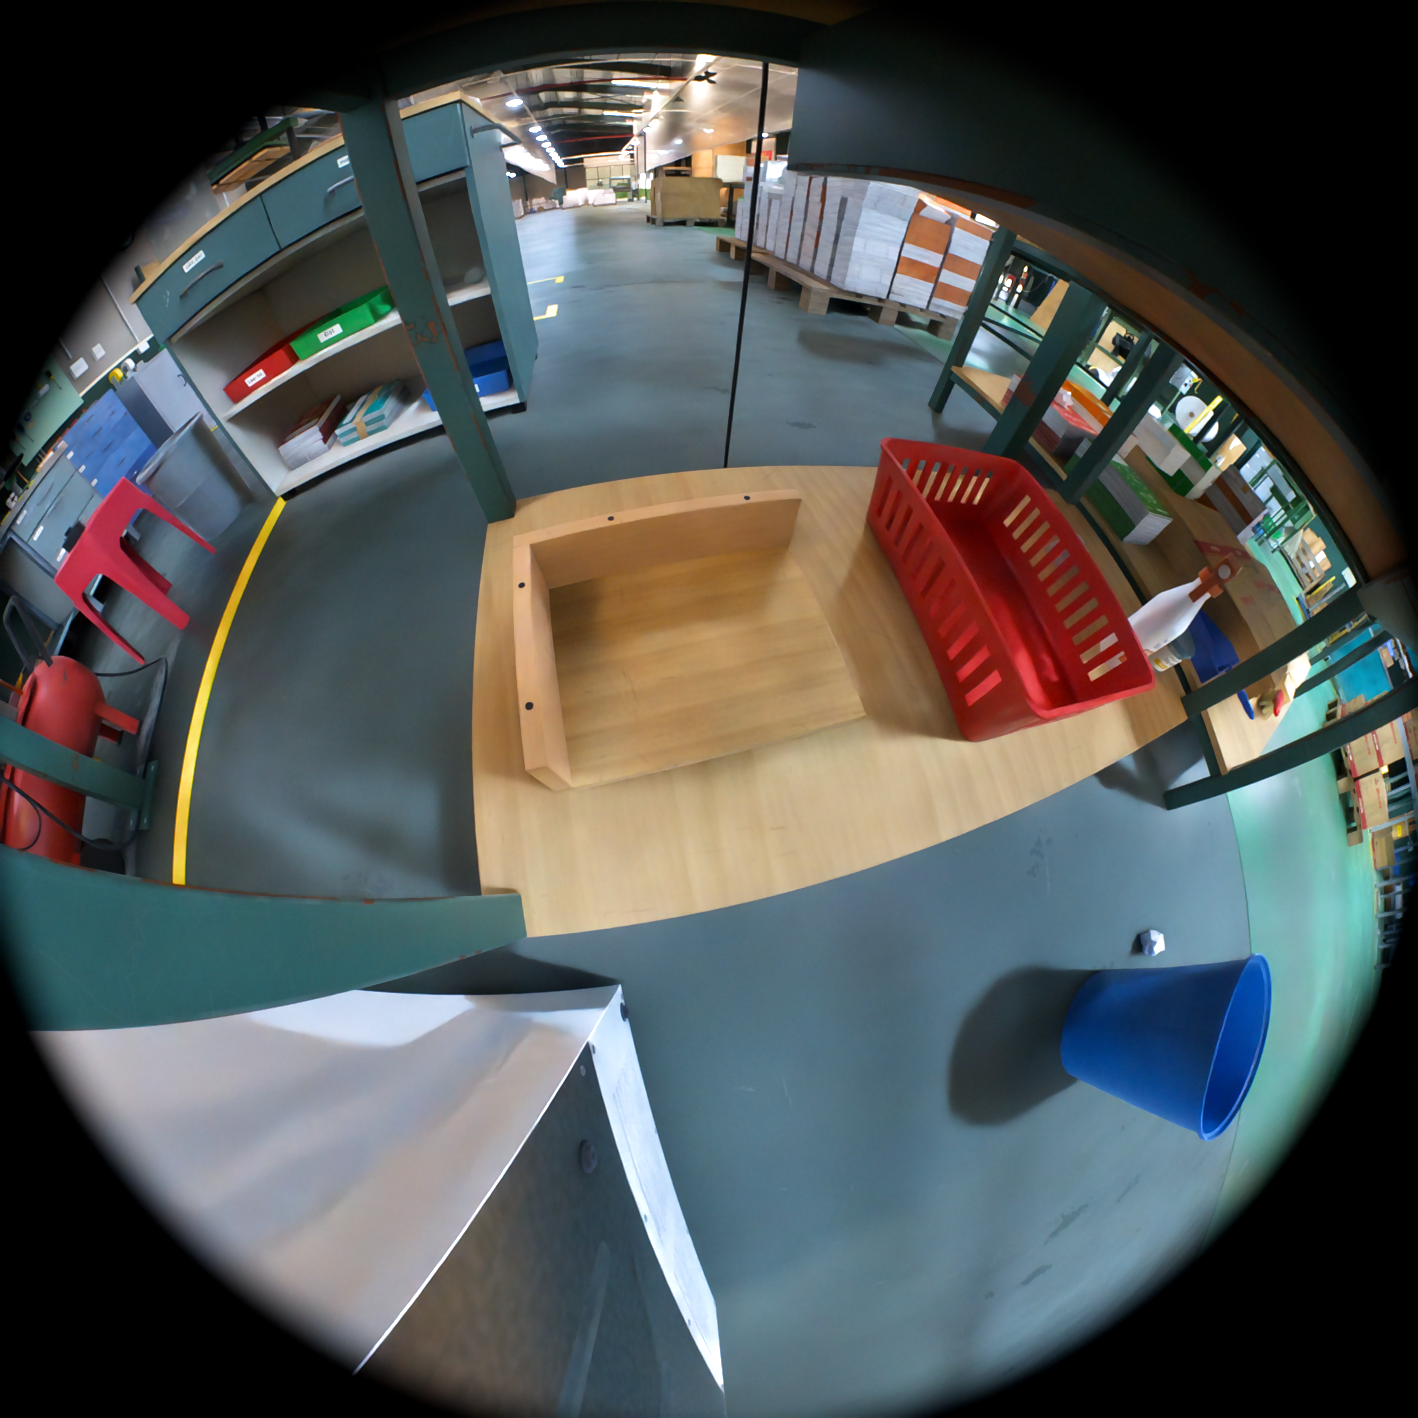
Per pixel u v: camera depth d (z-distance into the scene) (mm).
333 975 103
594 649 399
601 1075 256
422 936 171
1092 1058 304
